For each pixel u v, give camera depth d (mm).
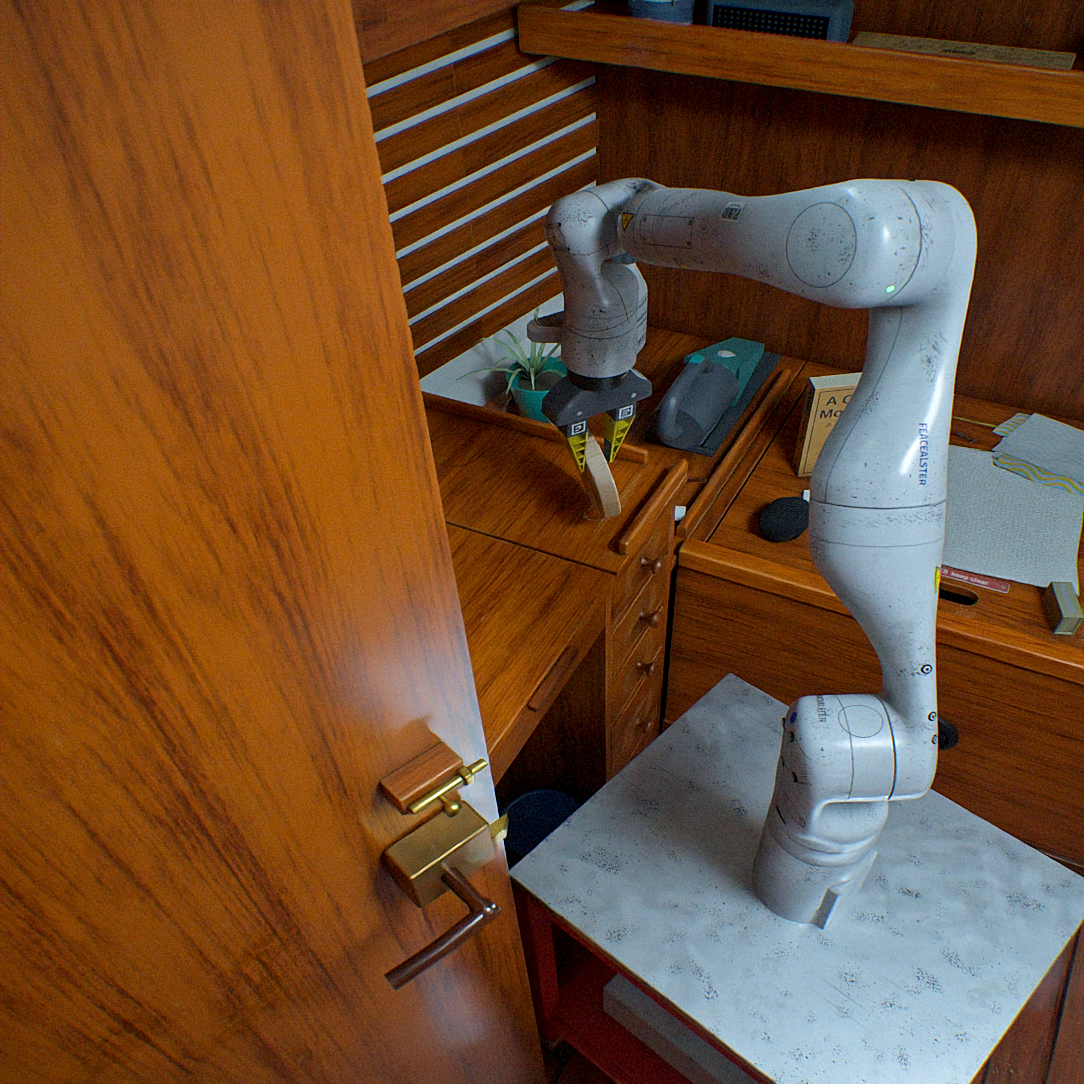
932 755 784
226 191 362
